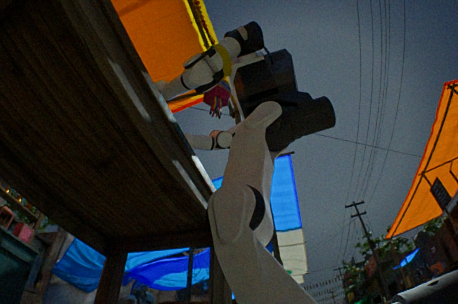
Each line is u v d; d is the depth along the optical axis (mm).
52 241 5548
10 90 471
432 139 2658
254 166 614
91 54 366
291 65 869
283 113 714
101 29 371
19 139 587
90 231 936
